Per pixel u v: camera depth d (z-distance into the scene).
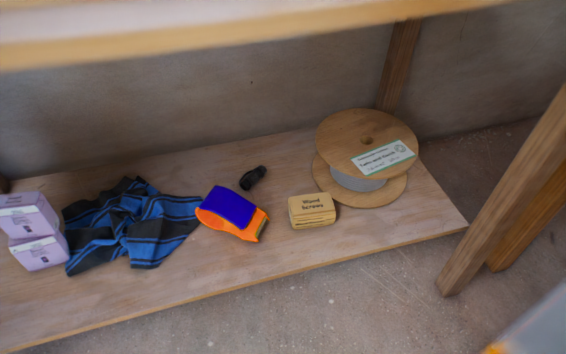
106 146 1.097
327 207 0.959
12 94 0.923
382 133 1.035
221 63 1.013
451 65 1.255
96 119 1.028
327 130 1.039
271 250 0.933
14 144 1.017
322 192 0.990
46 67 0.900
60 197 1.027
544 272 1.140
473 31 1.183
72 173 1.082
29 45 0.284
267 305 1.054
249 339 0.996
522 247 1.047
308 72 1.111
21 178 1.097
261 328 1.014
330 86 1.169
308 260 0.917
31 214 0.780
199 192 1.046
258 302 1.059
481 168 1.403
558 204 0.911
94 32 0.289
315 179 1.075
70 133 1.037
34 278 0.879
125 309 0.835
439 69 1.252
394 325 1.027
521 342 0.241
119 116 1.041
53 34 0.284
